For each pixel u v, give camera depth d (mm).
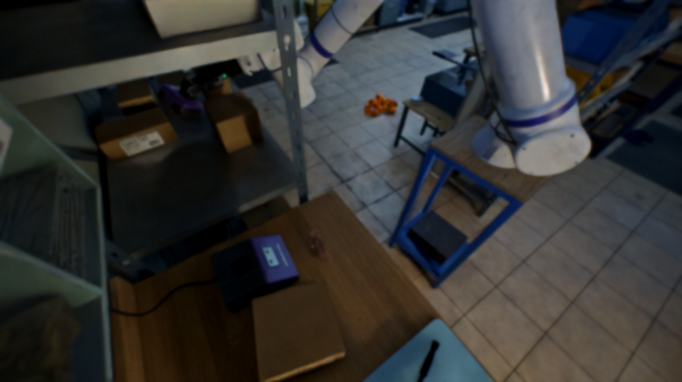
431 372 498
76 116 799
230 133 776
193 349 522
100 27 430
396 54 3724
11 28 421
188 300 585
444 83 1998
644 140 2408
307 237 698
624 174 2129
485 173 877
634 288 1495
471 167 896
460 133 1026
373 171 2109
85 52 361
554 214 1844
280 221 731
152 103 901
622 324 1366
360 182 2025
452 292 1465
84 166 699
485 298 1445
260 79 3140
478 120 1090
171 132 832
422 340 534
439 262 1406
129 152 790
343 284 614
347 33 748
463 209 1862
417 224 1474
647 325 1364
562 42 1106
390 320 563
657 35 1124
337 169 2119
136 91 903
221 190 714
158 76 979
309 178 2046
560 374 1216
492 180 857
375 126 2530
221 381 488
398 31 4382
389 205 1876
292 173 763
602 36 1002
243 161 794
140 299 585
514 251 1643
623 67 1416
